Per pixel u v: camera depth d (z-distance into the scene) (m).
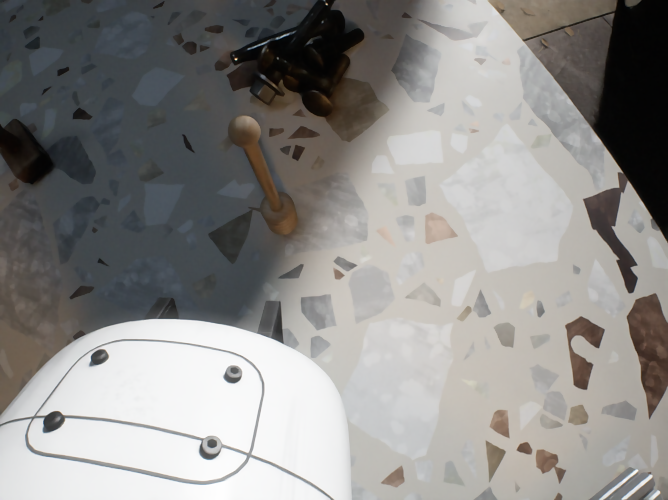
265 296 0.219
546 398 0.204
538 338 0.214
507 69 0.269
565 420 0.200
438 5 0.287
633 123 1.118
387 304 0.219
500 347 0.212
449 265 0.226
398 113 0.255
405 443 0.197
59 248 0.225
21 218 0.231
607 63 1.189
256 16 0.280
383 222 0.233
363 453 0.196
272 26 0.277
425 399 0.204
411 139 0.250
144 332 0.066
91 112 0.255
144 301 0.217
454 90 0.262
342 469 0.059
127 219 0.231
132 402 0.050
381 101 0.258
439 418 0.201
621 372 0.207
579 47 1.205
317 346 0.212
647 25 1.259
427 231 0.231
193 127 0.251
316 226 0.231
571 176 0.244
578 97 1.139
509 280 0.223
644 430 0.197
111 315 0.214
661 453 0.193
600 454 0.194
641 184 1.053
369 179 0.241
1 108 0.257
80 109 0.255
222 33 0.275
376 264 0.225
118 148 0.246
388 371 0.208
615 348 0.212
